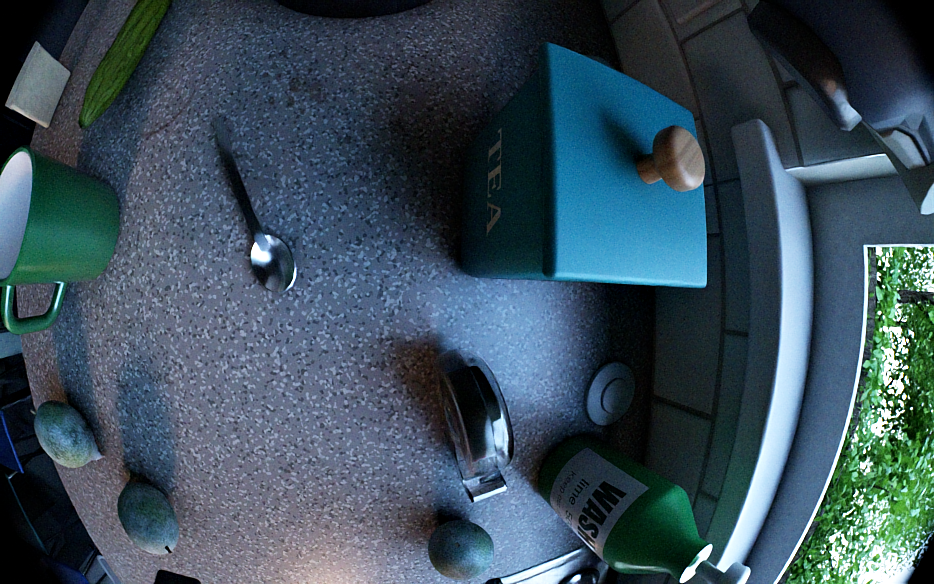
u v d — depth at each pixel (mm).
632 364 275
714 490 199
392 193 201
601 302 258
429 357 214
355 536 200
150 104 132
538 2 230
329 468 193
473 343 223
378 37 188
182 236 155
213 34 143
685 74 193
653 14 197
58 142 92
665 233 124
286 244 174
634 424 282
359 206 194
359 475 201
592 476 200
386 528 208
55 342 108
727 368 200
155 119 136
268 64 164
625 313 268
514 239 136
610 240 113
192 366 161
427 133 206
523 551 250
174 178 149
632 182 116
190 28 133
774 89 126
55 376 106
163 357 152
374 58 189
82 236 95
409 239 206
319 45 175
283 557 179
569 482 210
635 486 172
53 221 67
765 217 141
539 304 239
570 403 253
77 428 99
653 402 278
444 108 208
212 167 159
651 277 121
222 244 166
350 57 183
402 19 192
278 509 180
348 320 196
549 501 227
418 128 203
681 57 191
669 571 126
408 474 212
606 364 261
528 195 124
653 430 277
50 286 105
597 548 164
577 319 251
